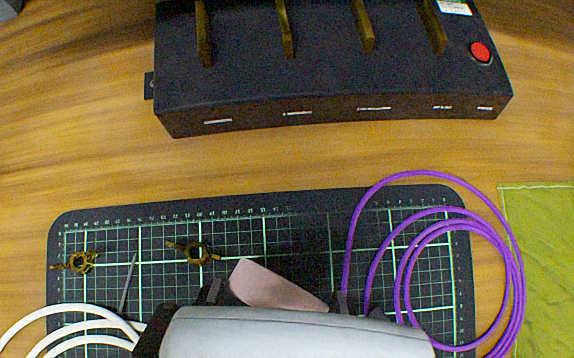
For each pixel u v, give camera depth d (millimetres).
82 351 361
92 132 399
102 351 358
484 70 277
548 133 305
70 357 363
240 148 366
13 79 437
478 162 320
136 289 360
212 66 324
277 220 346
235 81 317
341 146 348
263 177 357
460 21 287
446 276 310
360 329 94
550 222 294
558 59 308
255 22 324
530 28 321
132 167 383
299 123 351
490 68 276
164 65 333
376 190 331
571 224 286
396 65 294
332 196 340
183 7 341
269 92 310
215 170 367
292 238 341
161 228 365
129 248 368
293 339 91
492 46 278
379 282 321
